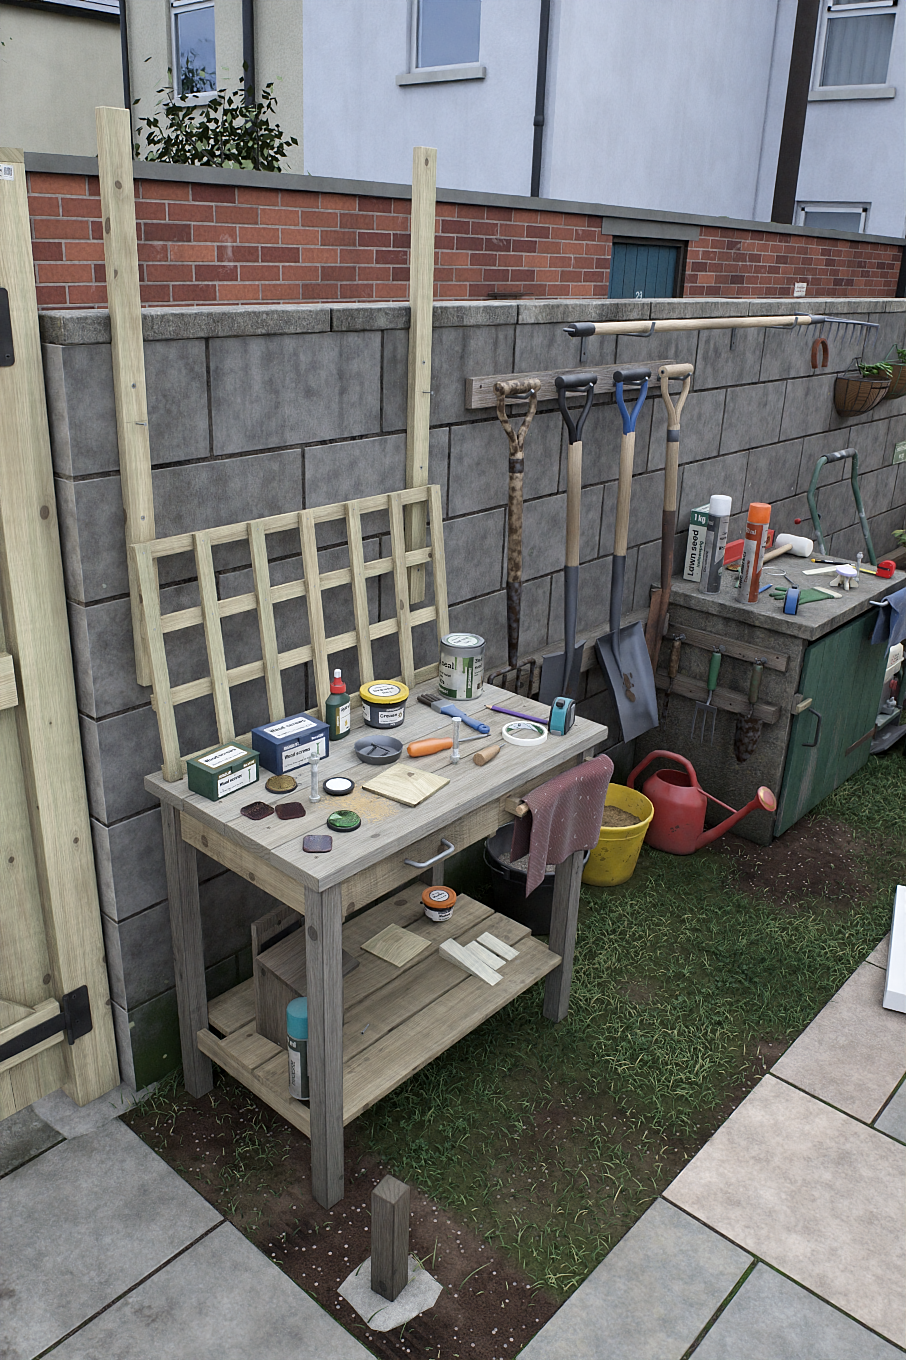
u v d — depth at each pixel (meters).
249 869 1.904
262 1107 2.274
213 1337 1.775
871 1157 2.193
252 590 2.146
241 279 4.363
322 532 2.247
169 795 1.961
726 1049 2.494
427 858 1.962
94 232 3.829
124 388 1.775
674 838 3.272
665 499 3.105
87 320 1.711
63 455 1.779
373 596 2.421
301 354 2.072
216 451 1.986
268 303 4.499
